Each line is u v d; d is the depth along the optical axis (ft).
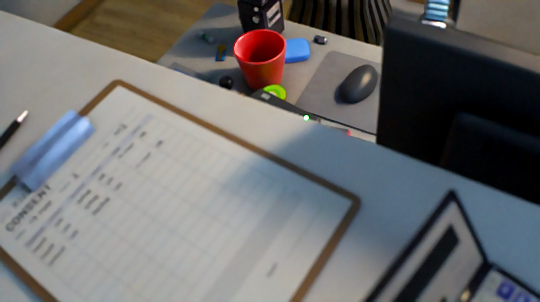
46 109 1.667
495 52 1.208
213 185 1.376
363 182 1.346
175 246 1.268
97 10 8.251
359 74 3.048
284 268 1.199
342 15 3.726
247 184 1.366
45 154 1.472
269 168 1.392
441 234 1.028
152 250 1.267
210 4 7.947
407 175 1.344
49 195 1.413
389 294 0.947
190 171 1.414
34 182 1.427
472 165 1.497
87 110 1.625
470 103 1.370
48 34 1.952
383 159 1.386
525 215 1.225
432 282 1.019
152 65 1.745
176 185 1.389
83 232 1.322
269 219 1.290
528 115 1.278
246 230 1.276
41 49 1.893
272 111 1.544
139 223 1.322
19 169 1.436
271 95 2.642
